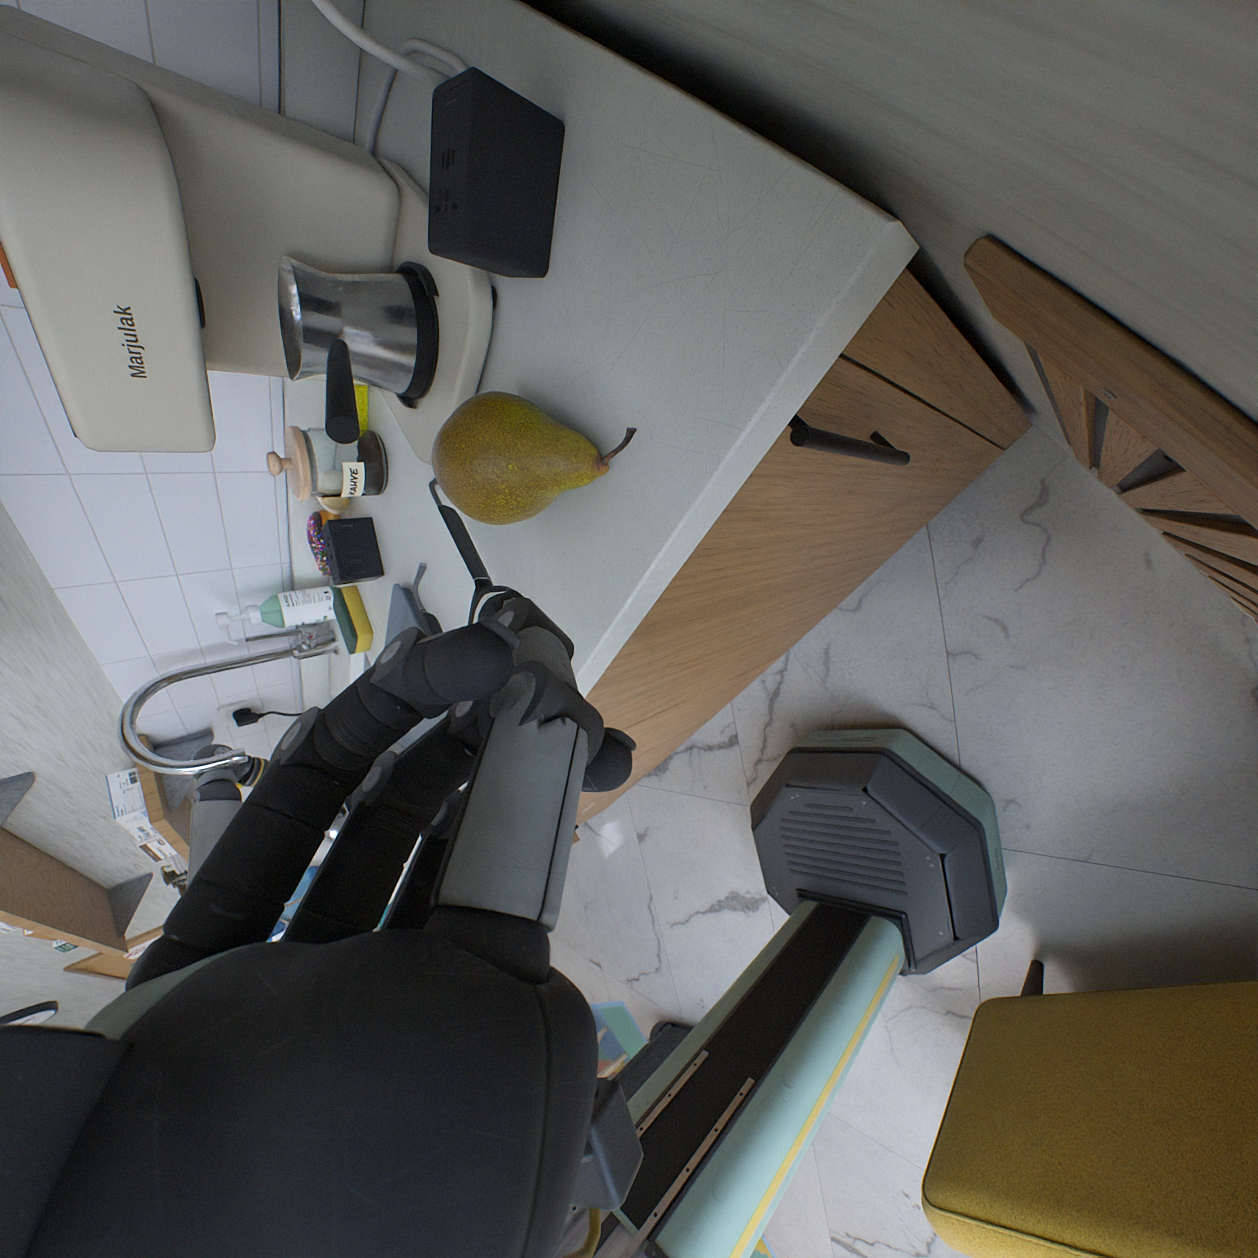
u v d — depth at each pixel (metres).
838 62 0.114
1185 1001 0.630
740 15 0.126
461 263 0.299
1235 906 0.716
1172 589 0.701
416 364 0.342
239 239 0.299
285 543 0.774
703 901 1.719
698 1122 0.605
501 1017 0.062
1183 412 0.130
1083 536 0.769
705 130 0.187
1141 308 0.118
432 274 0.328
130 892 1.322
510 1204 0.050
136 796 0.866
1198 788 0.725
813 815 0.994
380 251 0.353
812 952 0.870
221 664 0.803
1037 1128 0.600
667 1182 0.539
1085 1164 0.527
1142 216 0.083
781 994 0.791
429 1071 0.052
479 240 0.240
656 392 0.240
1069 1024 0.717
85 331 0.212
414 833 0.120
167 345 0.236
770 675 1.302
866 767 0.931
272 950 0.068
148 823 0.906
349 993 0.055
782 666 1.269
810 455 0.357
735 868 1.563
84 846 1.083
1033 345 0.196
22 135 0.166
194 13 0.324
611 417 0.266
